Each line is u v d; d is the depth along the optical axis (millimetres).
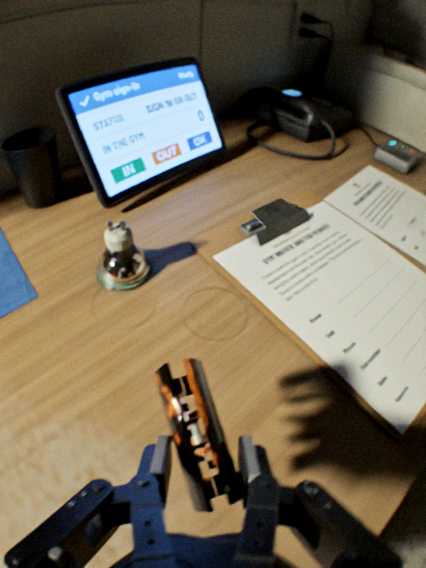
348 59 683
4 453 232
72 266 374
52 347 303
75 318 326
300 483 125
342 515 103
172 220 435
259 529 96
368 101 713
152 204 458
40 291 348
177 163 478
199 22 520
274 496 118
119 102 397
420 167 617
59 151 511
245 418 267
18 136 410
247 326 329
